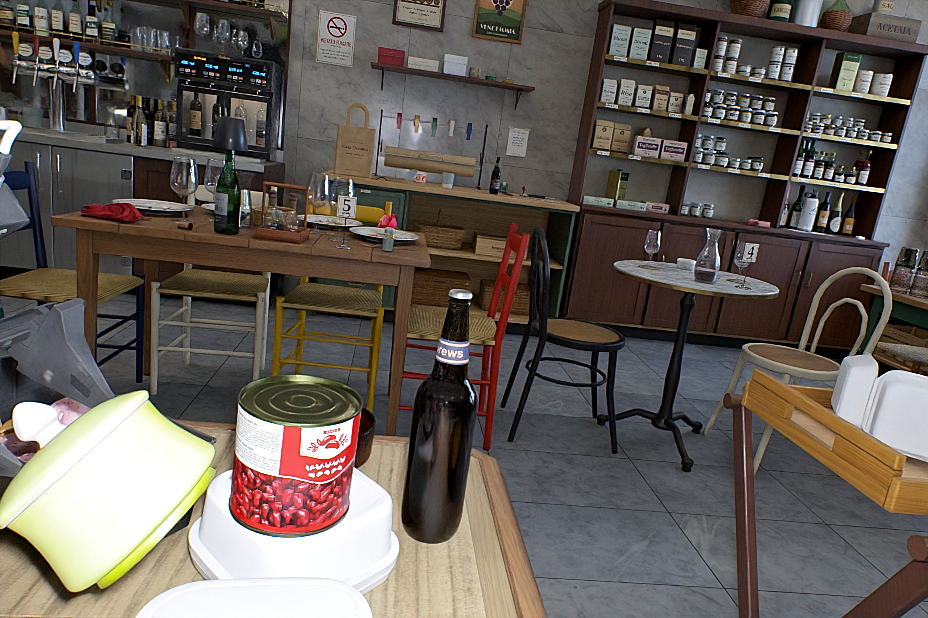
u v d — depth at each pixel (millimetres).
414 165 4404
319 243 2220
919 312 2883
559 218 4431
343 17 4288
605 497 2314
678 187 4604
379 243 2401
